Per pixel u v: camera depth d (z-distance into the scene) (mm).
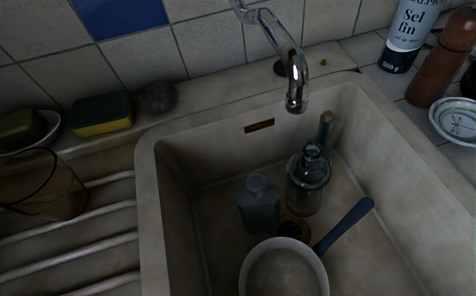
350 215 435
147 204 352
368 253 467
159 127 432
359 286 439
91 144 428
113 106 424
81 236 357
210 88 477
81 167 426
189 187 553
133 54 430
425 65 381
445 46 343
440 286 392
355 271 453
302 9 462
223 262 480
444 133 363
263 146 527
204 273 467
